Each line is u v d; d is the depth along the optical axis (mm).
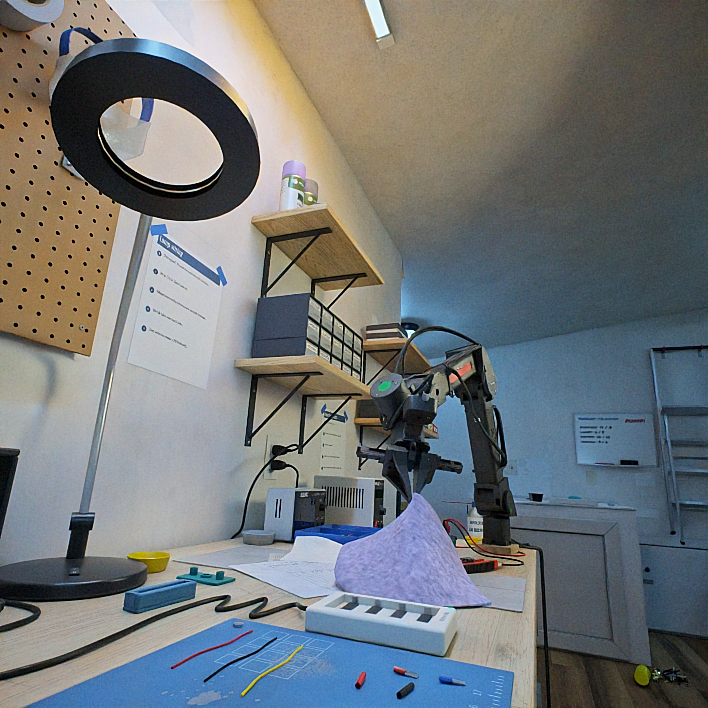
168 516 875
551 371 4159
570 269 2960
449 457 4301
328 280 1500
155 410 857
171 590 502
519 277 3010
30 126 640
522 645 430
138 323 828
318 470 1489
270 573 666
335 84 1516
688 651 3031
